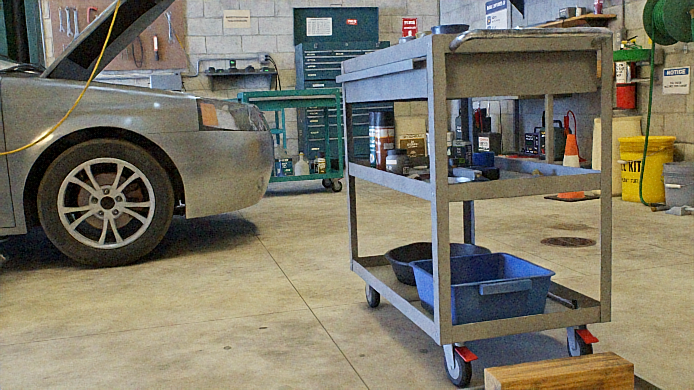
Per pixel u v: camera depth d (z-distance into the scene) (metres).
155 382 1.822
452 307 1.712
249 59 7.776
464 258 1.994
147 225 3.261
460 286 1.684
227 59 7.693
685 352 1.868
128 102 3.175
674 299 2.352
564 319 1.732
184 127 3.258
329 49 7.477
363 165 2.420
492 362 1.858
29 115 3.061
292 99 5.503
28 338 2.238
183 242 3.797
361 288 2.673
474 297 1.715
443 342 1.647
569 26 5.633
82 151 3.142
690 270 2.725
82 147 3.142
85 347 2.126
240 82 7.778
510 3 6.585
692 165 4.333
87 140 3.170
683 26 4.086
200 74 7.654
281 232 3.973
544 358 1.870
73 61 3.899
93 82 3.175
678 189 4.189
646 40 4.793
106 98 3.150
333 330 2.183
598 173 1.710
